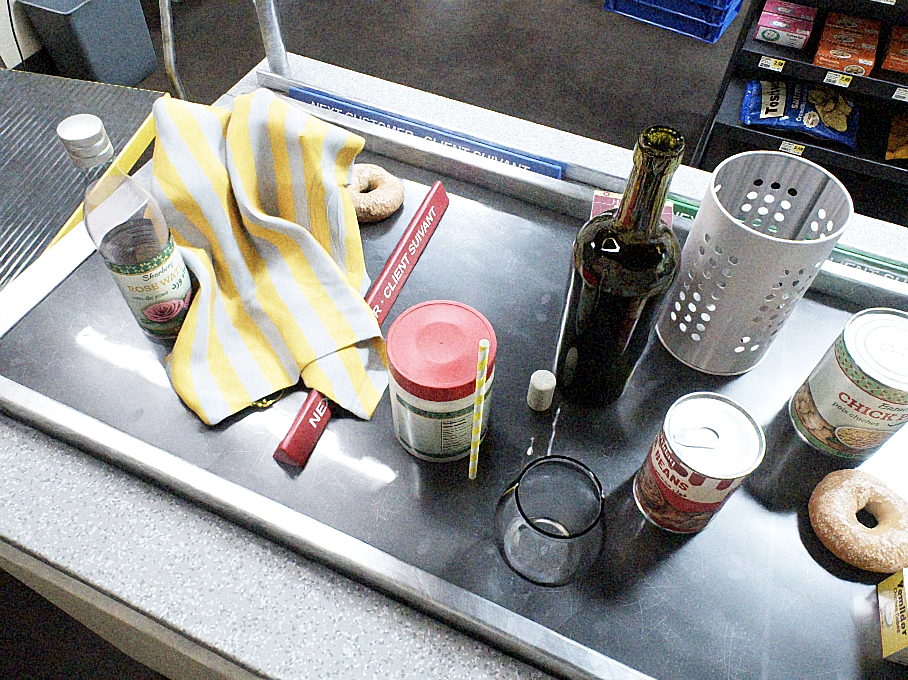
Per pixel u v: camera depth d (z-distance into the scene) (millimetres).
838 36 1929
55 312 734
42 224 1127
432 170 880
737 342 659
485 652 541
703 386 692
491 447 648
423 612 567
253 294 722
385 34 2660
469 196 853
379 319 725
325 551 559
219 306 725
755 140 2041
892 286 736
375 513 607
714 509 564
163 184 688
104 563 578
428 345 563
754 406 679
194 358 675
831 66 1885
